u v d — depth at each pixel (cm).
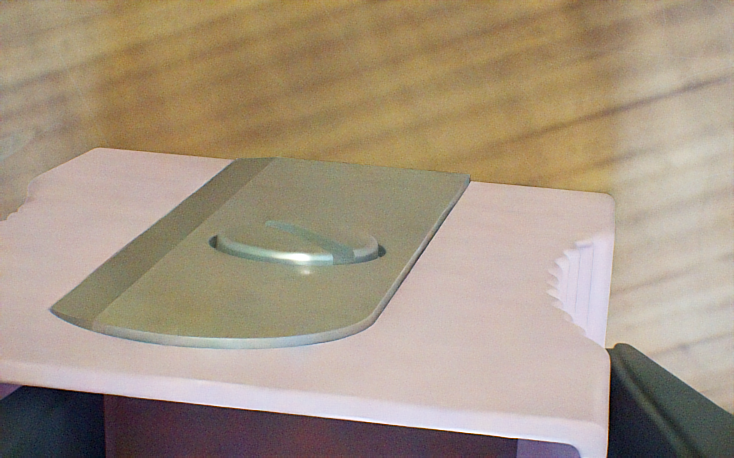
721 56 23.8
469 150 24.6
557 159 24.4
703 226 24.3
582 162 24.4
